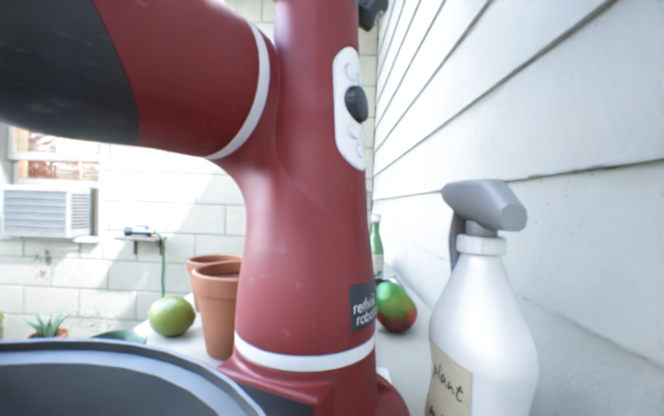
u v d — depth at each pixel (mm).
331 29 250
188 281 1982
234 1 1932
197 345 452
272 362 231
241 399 131
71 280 2002
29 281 2011
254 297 241
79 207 1987
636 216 241
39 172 2898
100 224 1987
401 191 1086
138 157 1971
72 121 168
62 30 139
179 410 148
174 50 181
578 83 303
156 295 1989
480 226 233
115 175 1978
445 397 241
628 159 244
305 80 248
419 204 867
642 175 238
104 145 1976
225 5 227
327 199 246
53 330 1805
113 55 157
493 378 200
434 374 261
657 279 221
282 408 220
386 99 1499
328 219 245
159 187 1972
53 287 2009
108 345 174
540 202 356
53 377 166
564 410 304
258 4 1928
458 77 607
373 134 1928
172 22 177
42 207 1911
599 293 268
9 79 139
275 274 234
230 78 219
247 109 243
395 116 1249
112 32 153
